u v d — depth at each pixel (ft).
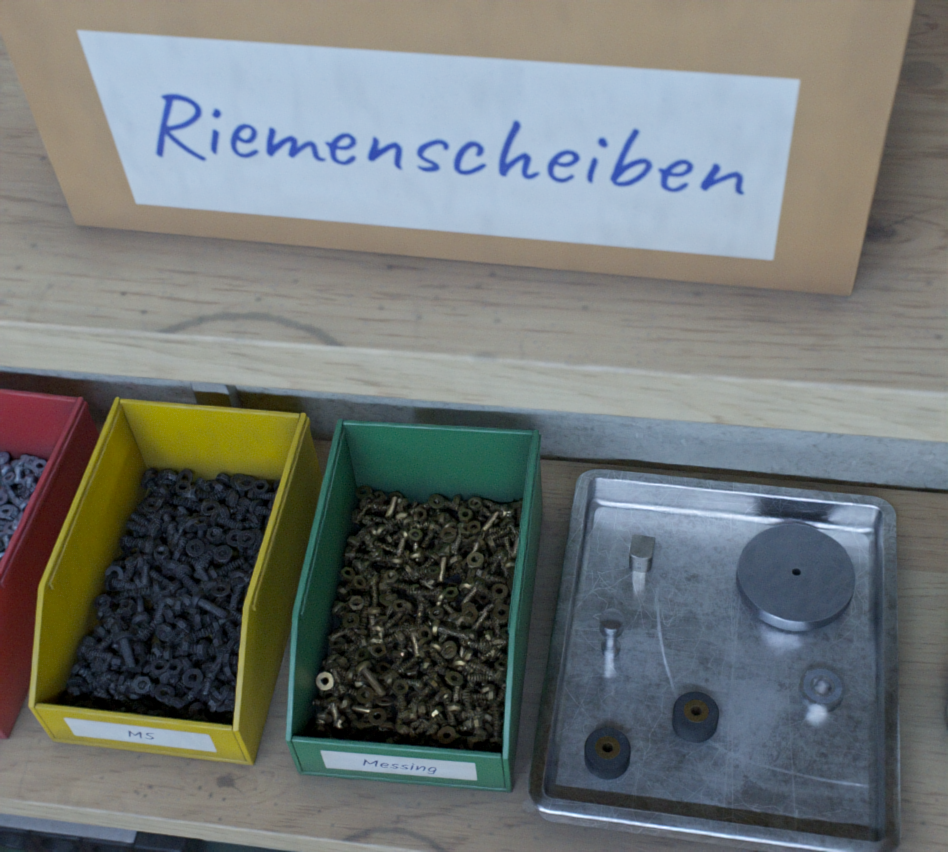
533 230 1.212
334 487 2.325
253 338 1.217
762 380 1.156
